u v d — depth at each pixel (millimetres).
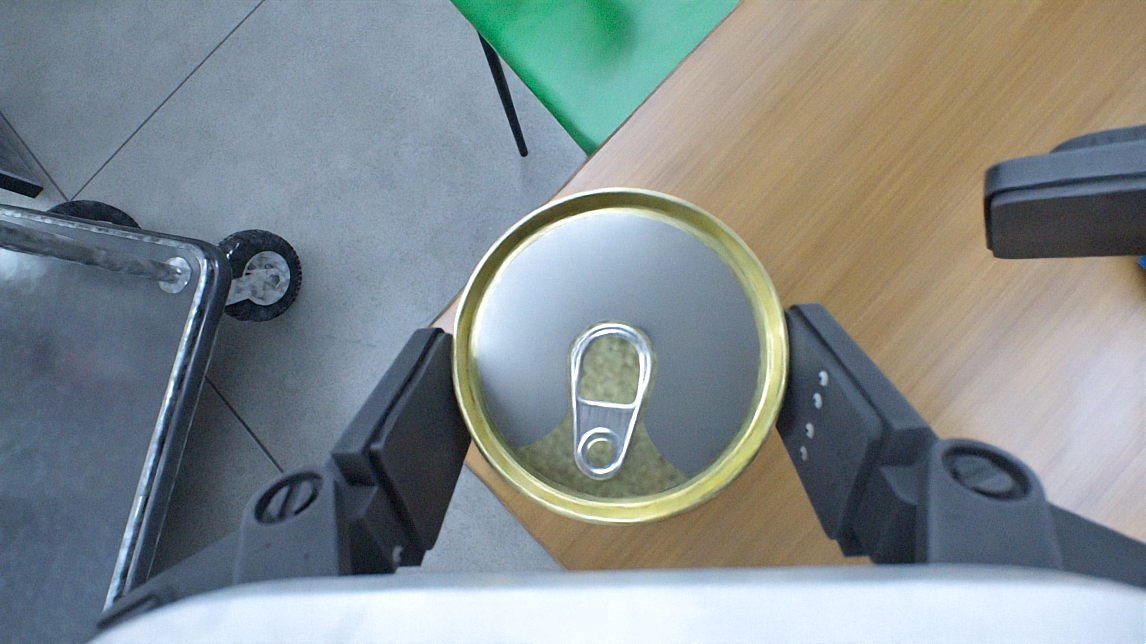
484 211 1004
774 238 186
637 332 99
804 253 183
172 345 721
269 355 1018
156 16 1195
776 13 199
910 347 174
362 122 1072
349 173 1057
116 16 1213
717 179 192
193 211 1095
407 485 77
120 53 1193
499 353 101
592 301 100
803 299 181
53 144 1178
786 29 197
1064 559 51
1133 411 162
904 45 190
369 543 69
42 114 1197
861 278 179
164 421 706
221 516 979
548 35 533
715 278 98
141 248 753
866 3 195
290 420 991
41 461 721
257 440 994
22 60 1234
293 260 988
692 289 98
